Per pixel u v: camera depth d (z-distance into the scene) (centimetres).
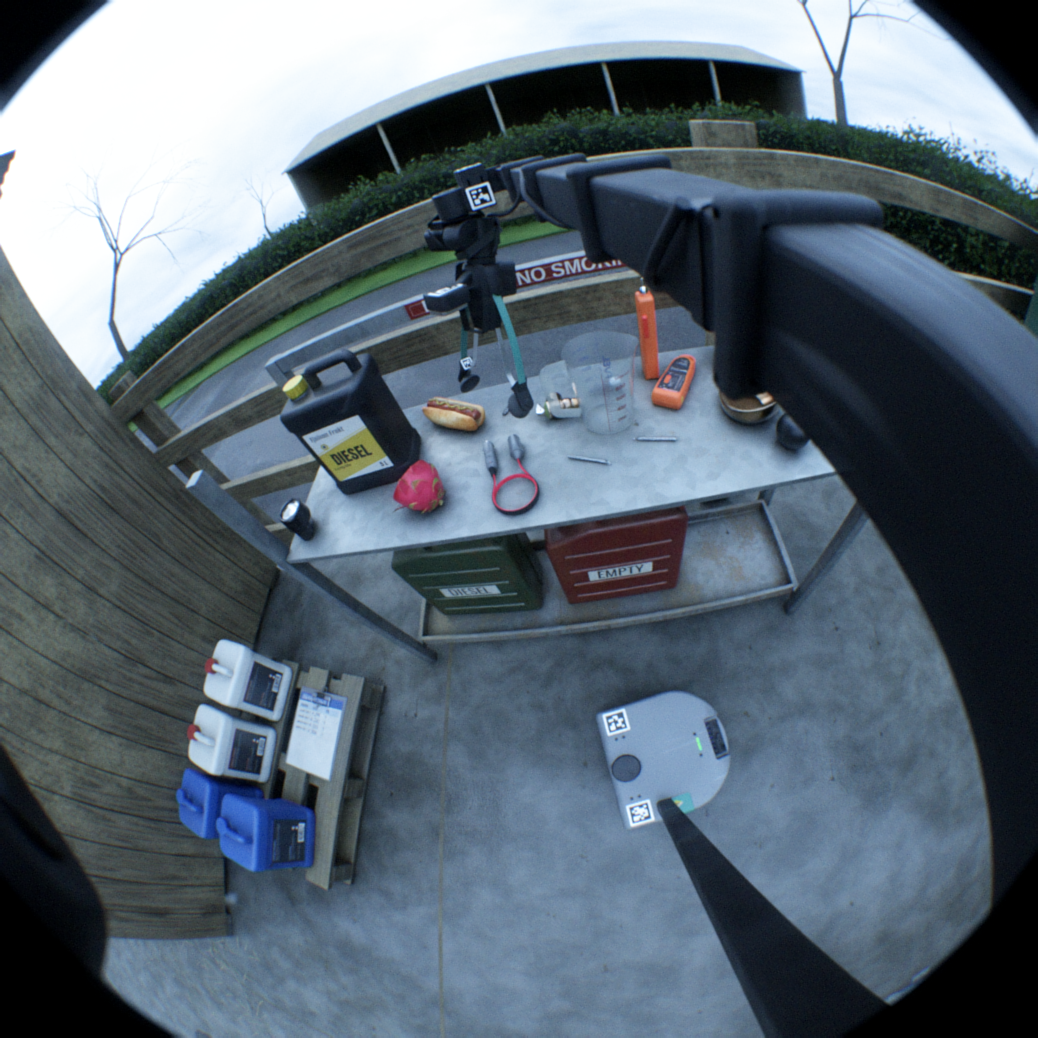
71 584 70.4
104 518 88.8
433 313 48.4
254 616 155.9
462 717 114.9
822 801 63.1
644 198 10.5
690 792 70.8
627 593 111.3
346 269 69.2
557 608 118.7
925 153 83.6
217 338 78.1
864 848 45.8
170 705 97.3
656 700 88.8
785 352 7.2
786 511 123.5
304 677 125.0
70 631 65.5
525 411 57.3
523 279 64.9
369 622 98.7
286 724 113.4
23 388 53.0
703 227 8.3
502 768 101.2
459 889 76.9
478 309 51.1
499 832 88.0
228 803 70.7
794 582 94.8
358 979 51.8
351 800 100.5
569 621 114.9
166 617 108.6
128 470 101.6
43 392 62.0
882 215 5.2
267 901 73.9
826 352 5.8
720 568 109.6
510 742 106.0
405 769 107.1
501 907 71.0
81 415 79.9
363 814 98.3
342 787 93.9
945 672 64.0
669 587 109.1
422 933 66.6
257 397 94.7
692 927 52.5
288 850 70.9
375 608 150.9
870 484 5.6
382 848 89.3
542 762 99.6
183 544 124.6
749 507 116.3
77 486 78.0
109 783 56.5
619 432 68.2
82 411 80.2
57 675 55.0
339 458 71.0
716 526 118.5
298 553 73.3
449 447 78.8
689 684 101.4
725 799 76.2
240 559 155.2
